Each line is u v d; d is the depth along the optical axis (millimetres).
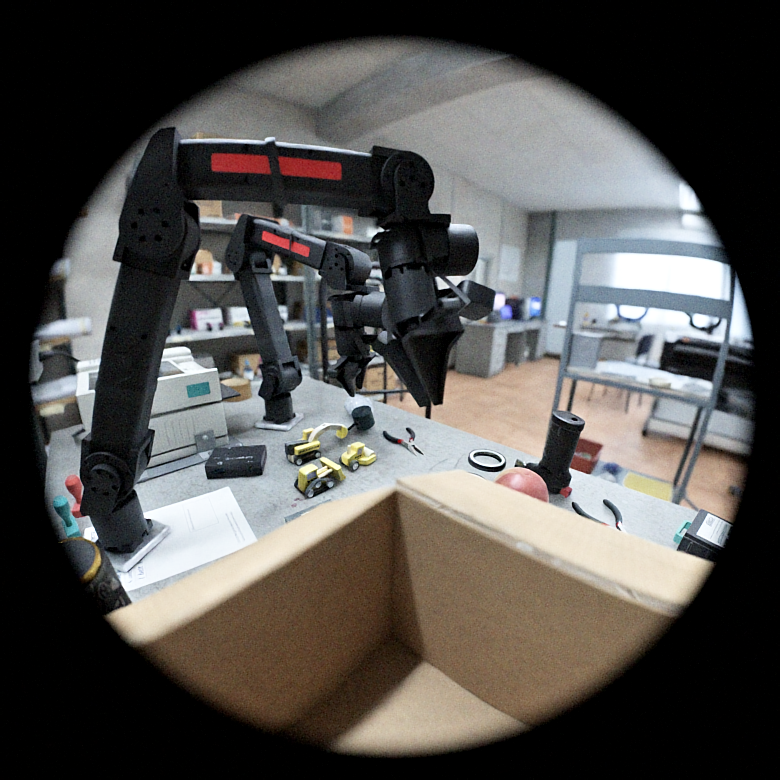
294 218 2591
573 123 2372
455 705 213
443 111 2449
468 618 205
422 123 2685
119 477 302
